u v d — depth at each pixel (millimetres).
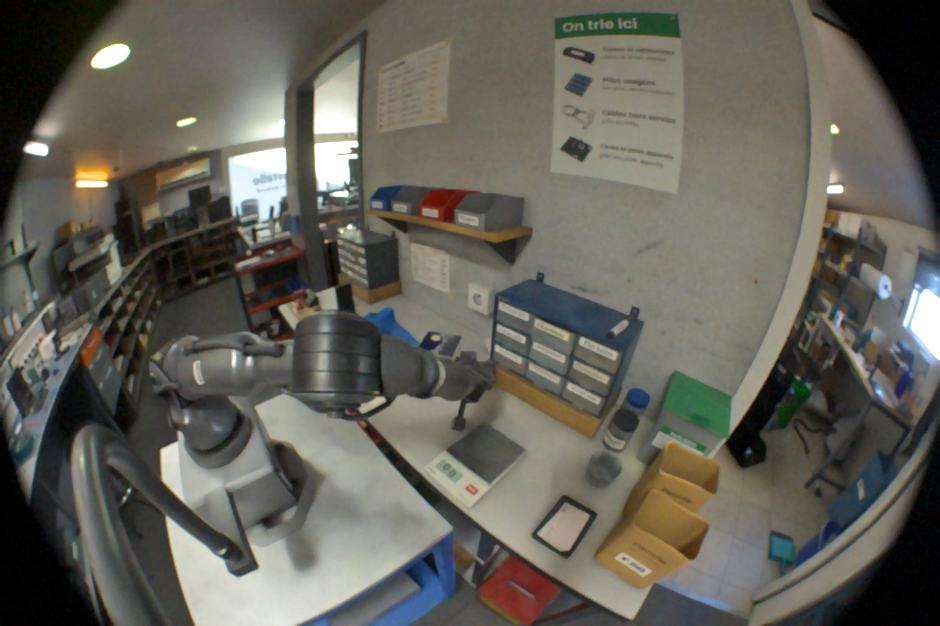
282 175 4310
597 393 587
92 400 709
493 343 766
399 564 367
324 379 186
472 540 682
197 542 285
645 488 393
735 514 1001
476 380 460
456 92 712
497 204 649
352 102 2496
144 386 1567
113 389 954
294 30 747
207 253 3350
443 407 704
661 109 404
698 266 481
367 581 331
